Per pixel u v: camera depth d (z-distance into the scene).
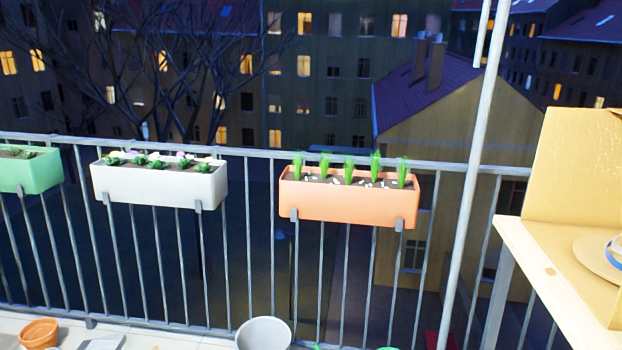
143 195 1.503
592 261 1.126
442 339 1.594
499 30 1.184
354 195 1.365
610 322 0.911
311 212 1.414
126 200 1.523
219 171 1.497
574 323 0.935
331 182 1.417
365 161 1.499
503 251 1.449
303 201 1.404
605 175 1.319
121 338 1.931
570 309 0.980
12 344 1.952
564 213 1.383
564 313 0.966
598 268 1.095
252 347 1.796
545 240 1.283
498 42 1.194
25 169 1.546
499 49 1.202
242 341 1.734
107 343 1.957
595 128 1.274
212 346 1.951
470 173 1.347
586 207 1.364
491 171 1.437
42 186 1.604
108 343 1.957
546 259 1.186
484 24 1.218
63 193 1.792
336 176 1.497
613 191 1.332
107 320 2.007
